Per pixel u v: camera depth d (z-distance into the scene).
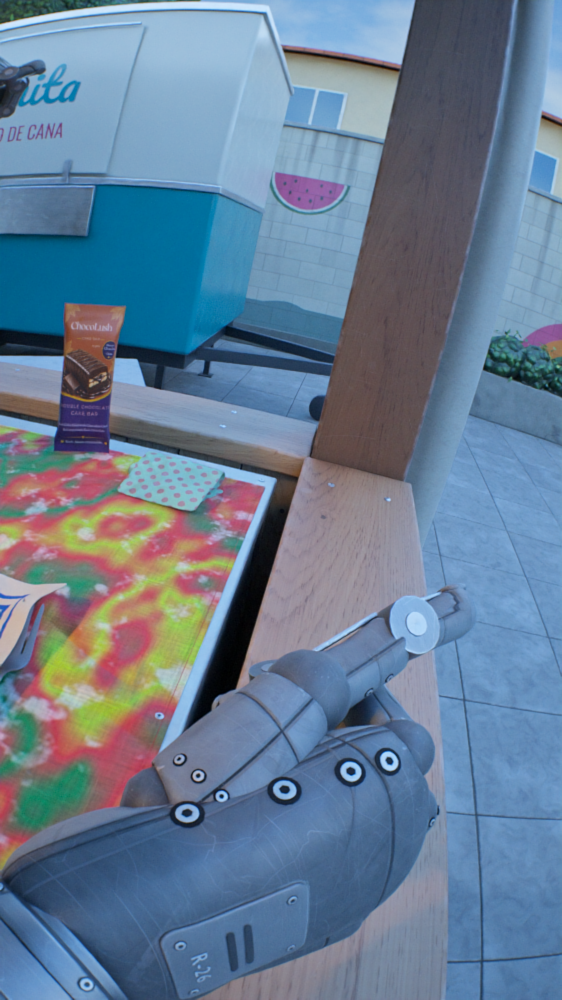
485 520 3.194
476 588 2.494
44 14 4.627
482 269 0.759
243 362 3.432
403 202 0.598
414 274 0.642
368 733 0.140
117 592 0.473
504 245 0.733
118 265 2.678
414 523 0.664
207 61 2.057
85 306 0.605
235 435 0.797
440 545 2.799
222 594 0.505
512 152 0.650
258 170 3.298
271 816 0.114
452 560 2.683
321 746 0.135
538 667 2.040
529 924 1.024
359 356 0.706
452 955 0.953
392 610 0.171
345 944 0.220
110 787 0.304
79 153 2.335
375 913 0.240
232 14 1.885
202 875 0.100
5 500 0.560
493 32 0.439
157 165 2.388
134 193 2.472
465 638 2.138
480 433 4.907
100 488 0.626
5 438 0.693
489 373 5.182
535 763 1.575
